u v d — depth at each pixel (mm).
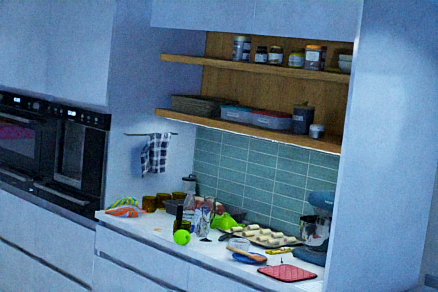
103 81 3776
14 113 4478
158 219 3787
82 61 3915
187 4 3636
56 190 4138
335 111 3474
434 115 3023
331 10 2997
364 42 2651
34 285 4366
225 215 3679
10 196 4545
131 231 3615
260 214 3838
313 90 3567
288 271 3055
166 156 4004
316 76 3172
